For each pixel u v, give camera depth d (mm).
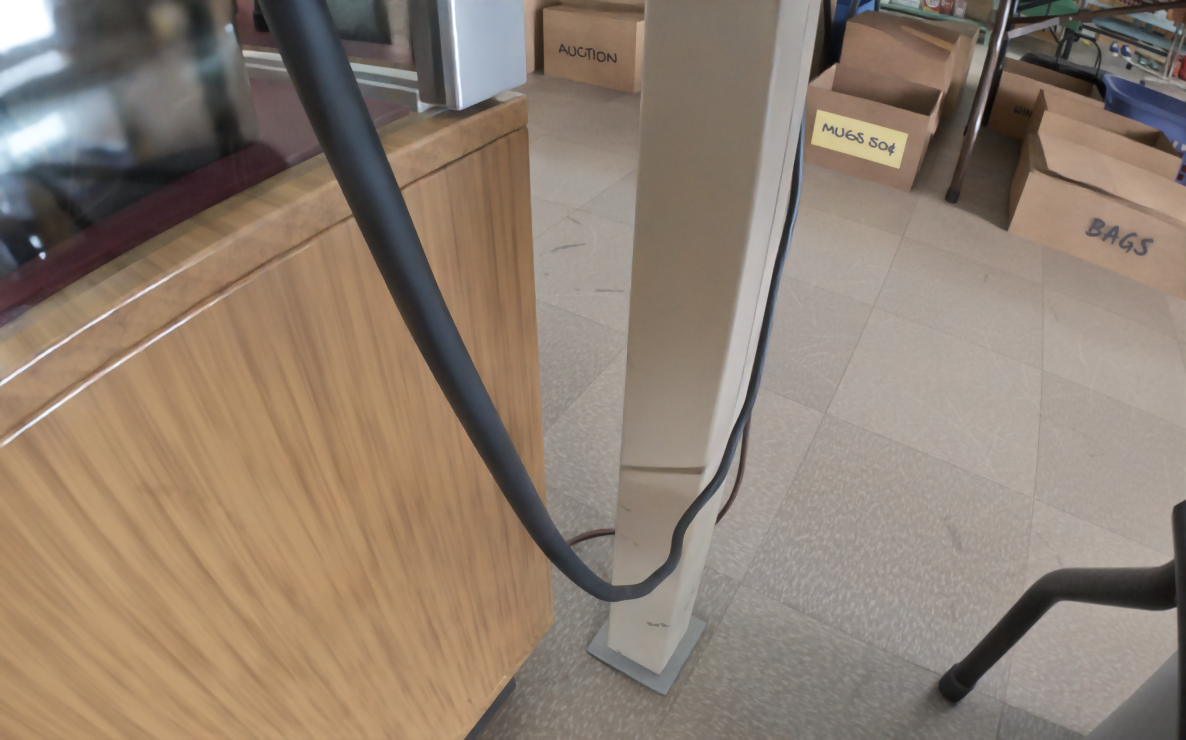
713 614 637
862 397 888
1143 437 817
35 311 139
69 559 148
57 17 133
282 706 252
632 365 371
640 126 283
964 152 1319
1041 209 1233
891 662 587
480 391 101
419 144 216
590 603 647
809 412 864
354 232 205
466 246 260
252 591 217
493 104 245
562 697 569
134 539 166
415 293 82
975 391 898
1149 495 732
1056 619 607
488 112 240
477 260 269
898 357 957
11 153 136
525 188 280
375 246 75
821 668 587
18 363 124
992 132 1842
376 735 334
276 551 222
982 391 898
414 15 212
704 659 599
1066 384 911
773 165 279
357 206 70
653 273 325
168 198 178
